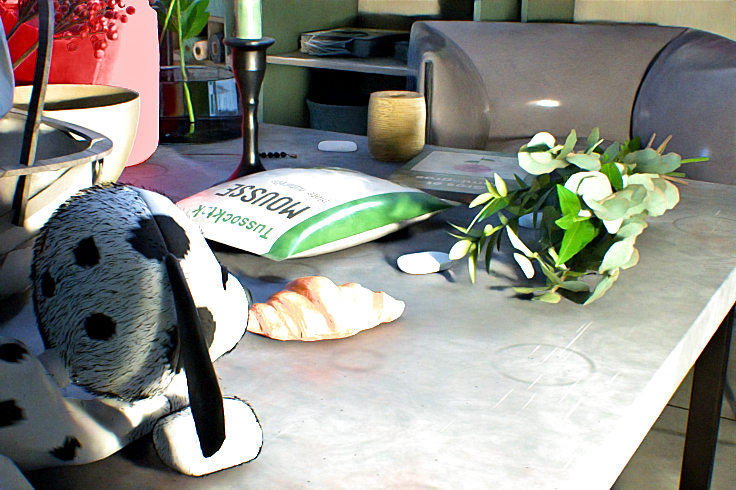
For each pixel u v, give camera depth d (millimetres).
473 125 2017
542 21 2929
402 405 681
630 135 2401
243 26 1142
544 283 920
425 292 891
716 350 1268
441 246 1019
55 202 787
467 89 2003
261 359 748
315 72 3338
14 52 1295
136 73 1253
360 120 3101
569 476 597
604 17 3109
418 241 1034
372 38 3059
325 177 1045
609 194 881
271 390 699
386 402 685
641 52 2402
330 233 956
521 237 1054
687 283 927
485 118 2122
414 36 2233
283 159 1378
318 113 3127
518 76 2370
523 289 869
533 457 618
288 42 3176
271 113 3160
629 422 679
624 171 966
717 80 2006
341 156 1402
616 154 929
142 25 1221
